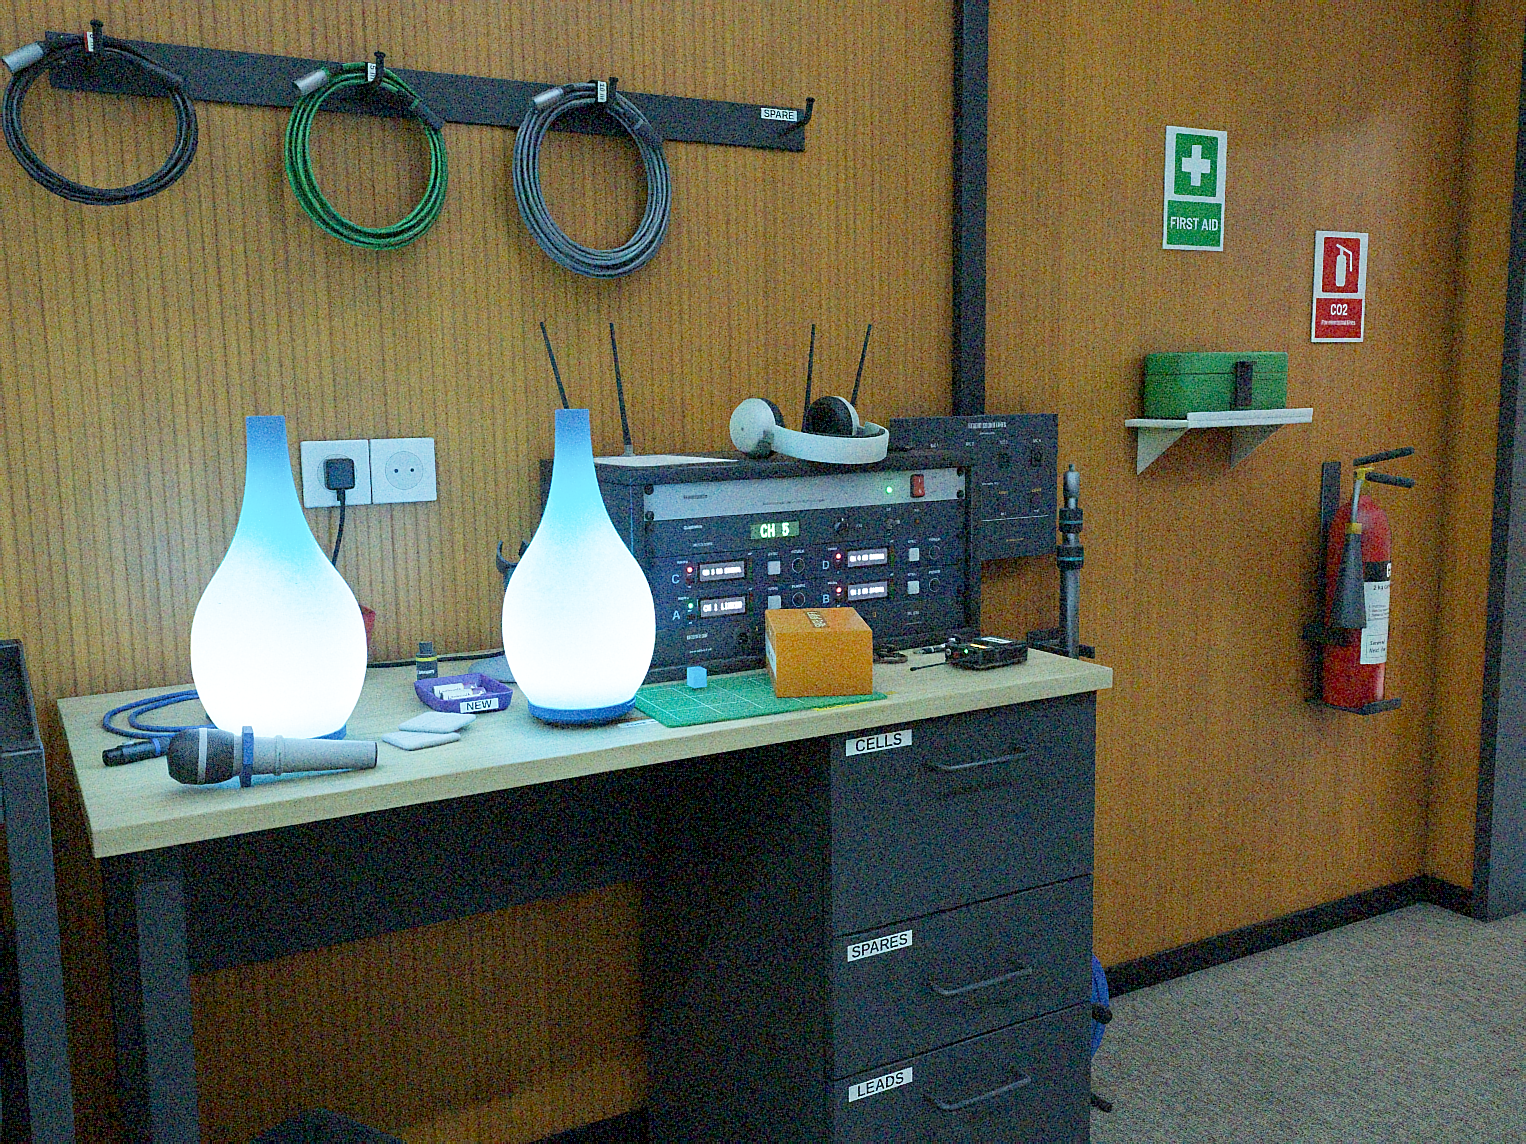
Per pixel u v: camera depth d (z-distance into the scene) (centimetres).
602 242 190.5
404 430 179.7
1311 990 258.7
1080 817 171.8
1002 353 227.7
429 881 179.4
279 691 128.0
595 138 188.3
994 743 163.5
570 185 187.3
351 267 174.1
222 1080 177.5
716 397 202.0
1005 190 224.2
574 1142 202.9
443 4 176.3
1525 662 285.7
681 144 194.8
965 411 222.0
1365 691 265.5
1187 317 247.8
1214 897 268.6
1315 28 255.6
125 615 165.6
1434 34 272.2
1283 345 261.0
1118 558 246.0
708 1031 184.8
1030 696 162.8
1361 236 267.9
